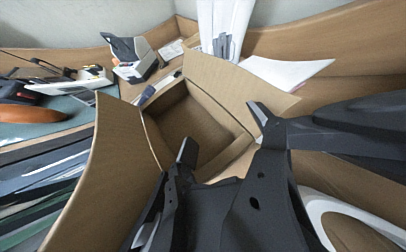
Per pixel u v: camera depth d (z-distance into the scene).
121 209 0.062
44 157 0.364
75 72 0.443
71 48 0.484
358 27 0.179
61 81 0.410
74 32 0.475
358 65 0.190
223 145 0.187
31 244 0.823
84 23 0.470
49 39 0.477
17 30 0.462
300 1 0.211
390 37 0.175
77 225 0.054
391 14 0.170
